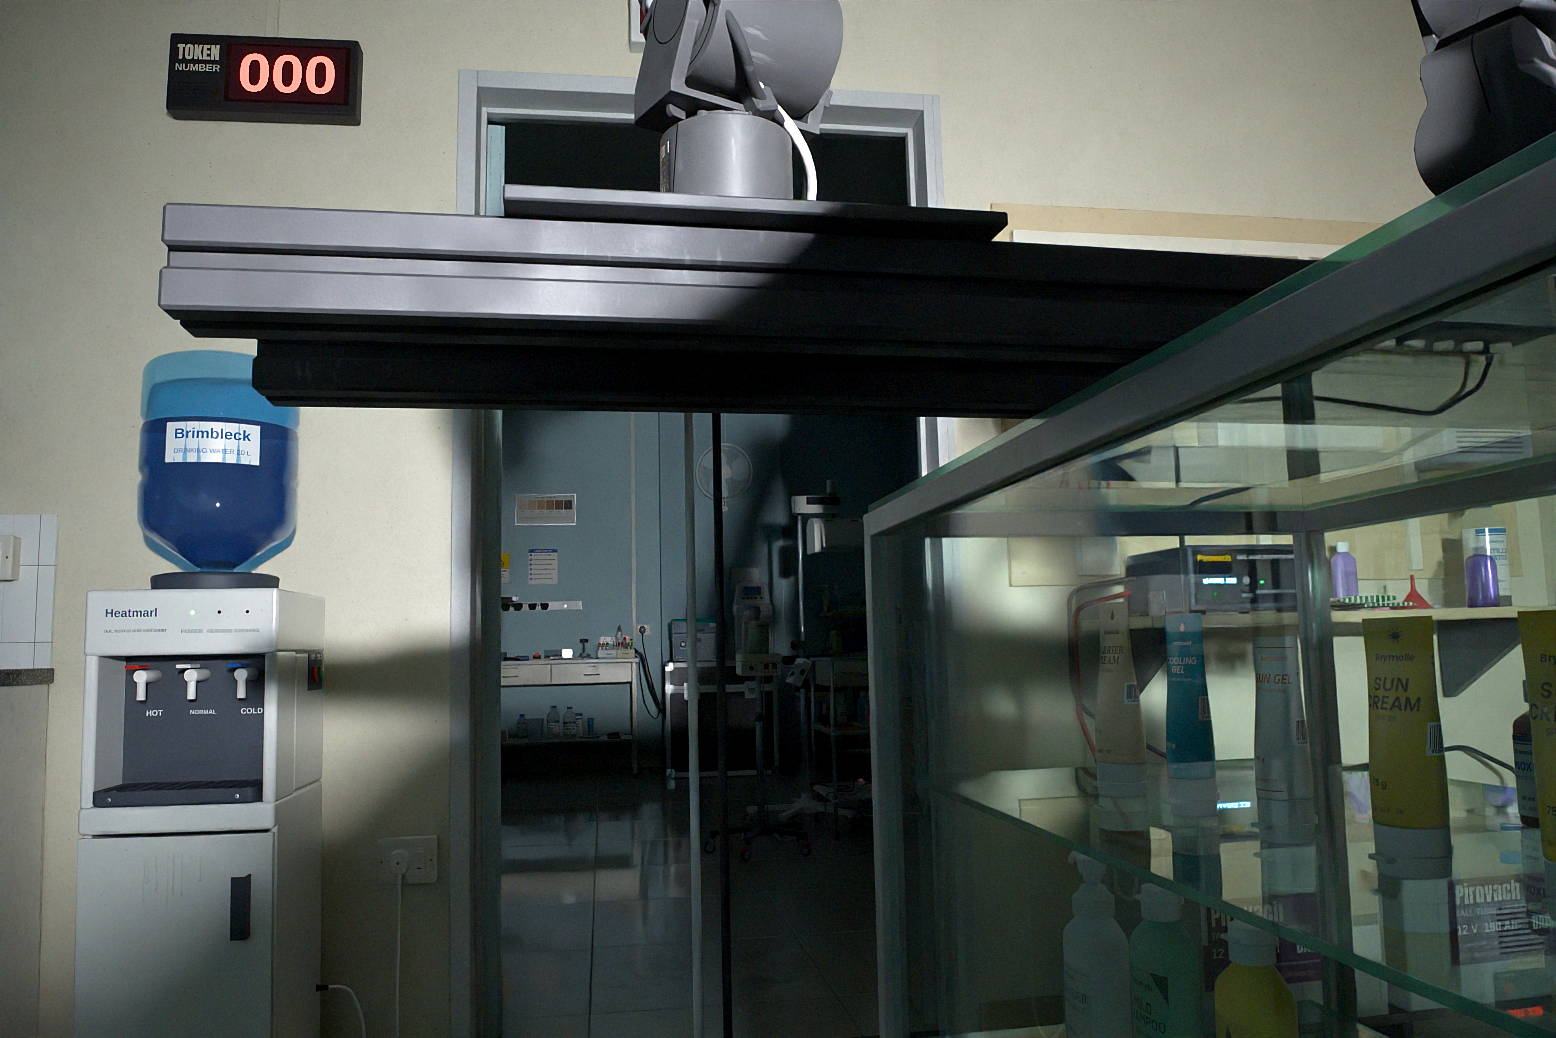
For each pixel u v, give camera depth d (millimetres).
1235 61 2693
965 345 473
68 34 2253
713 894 3863
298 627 1967
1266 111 2690
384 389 522
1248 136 2673
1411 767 497
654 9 502
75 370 2180
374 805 2176
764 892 3880
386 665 2211
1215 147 2654
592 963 3037
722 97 513
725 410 585
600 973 2940
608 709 8070
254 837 1794
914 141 2609
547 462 8209
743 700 7414
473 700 2280
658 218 424
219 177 2269
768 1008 2623
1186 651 707
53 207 2209
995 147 2559
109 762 1831
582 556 8170
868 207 429
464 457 2276
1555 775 413
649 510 8289
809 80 508
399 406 555
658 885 4030
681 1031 2476
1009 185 2553
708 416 8292
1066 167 2583
